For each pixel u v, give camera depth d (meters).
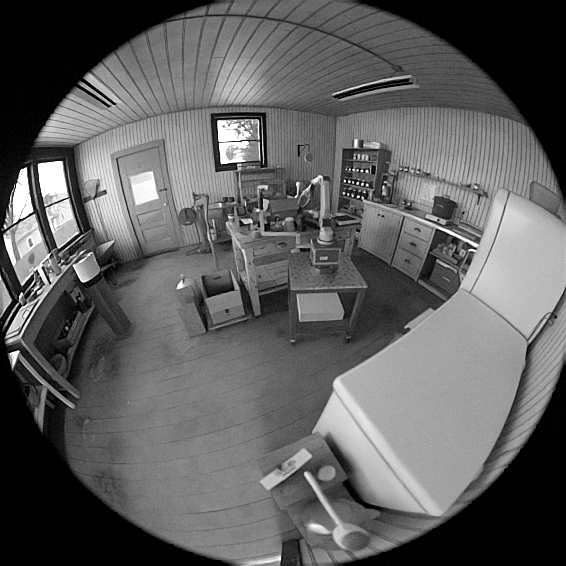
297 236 1.266
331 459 0.562
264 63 1.160
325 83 1.655
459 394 0.404
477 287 0.805
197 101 1.952
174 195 2.950
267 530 0.455
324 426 0.725
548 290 0.352
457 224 1.990
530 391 0.257
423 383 0.470
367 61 0.958
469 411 0.343
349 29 0.520
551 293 0.332
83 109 0.708
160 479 0.628
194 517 0.458
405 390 0.463
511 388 0.329
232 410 1.137
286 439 0.979
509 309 0.610
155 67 0.746
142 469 0.643
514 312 0.577
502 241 0.602
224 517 0.505
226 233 3.585
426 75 0.843
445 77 0.712
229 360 1.490
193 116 2.321
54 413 0.613
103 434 0.740
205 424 1.031
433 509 0.142
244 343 1.646
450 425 0.332
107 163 2.018
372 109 2.434
